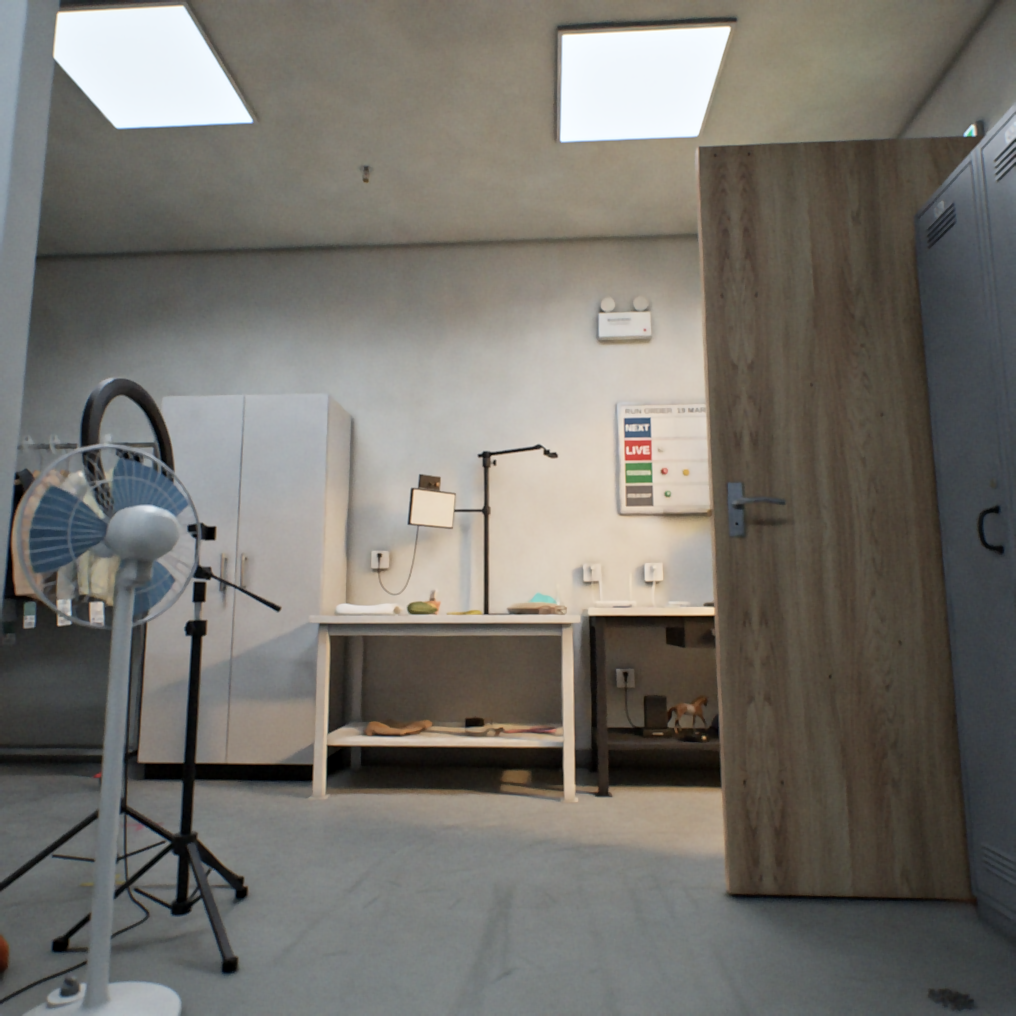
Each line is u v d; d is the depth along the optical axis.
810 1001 1.374
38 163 1.314
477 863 2.148
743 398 2.066
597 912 1.790
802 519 2.009
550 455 3.492
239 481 3.391
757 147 2.171
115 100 2.825
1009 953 1.568
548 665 3.598
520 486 3.734
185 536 3.369
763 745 1.931
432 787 3.108
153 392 3.929
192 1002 1.375
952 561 1.837
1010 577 1.605
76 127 3.007
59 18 2.438
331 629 3.024
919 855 1.870
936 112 2.775
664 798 2.912
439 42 2.566
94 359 3.977
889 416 2.034
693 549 3.635
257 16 2.453
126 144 3.116
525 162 3.244
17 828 2.514
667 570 3.628
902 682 1.932
